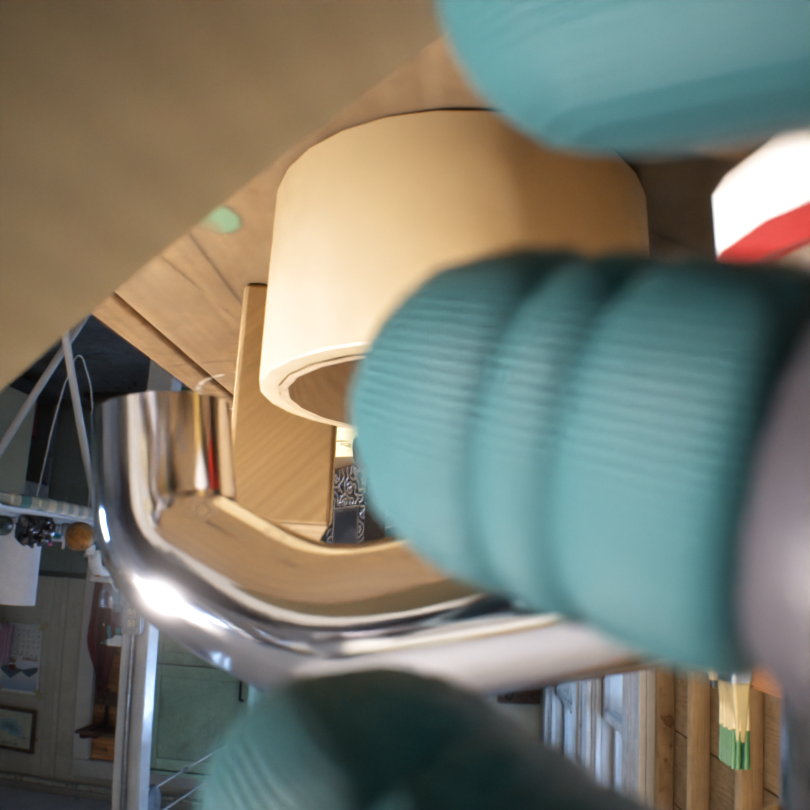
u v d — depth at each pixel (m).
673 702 1.821
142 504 0.095
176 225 0.059
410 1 0.053
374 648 0.083
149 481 0.096
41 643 4.280
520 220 0.135
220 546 0.092
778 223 0.075
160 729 3.725
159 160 0.052
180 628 0.092
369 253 0.136
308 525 0.217
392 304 0.132
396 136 0.140
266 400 0.222
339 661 0.084
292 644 0.085
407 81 0.133
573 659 0.079
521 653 0.080
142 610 0.095
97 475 0.099
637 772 1.838
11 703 4.208
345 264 0.139
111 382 3.969
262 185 0.171
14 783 4.087
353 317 0.135
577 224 0.139
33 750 4.133
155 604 0.092
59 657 4.254
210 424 0.103
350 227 0.140
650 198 0.170
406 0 0.052
